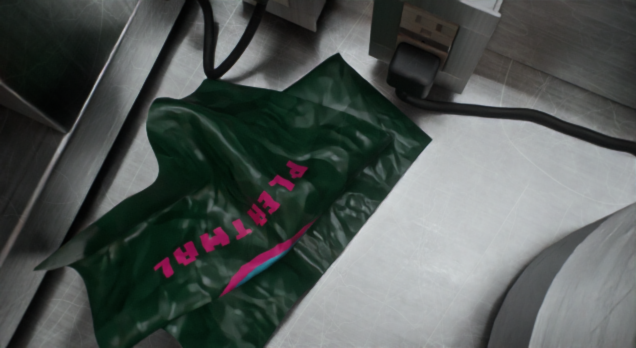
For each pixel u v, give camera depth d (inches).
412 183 19.06
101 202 19.14
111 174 19.30
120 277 17.95
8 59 13.12
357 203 18.78
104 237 17.02
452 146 19.25
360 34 20.01
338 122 18.30
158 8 18.24
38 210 16.46
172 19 19.35
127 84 18.26
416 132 19.11
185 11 20.28
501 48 19.39
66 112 15.87
